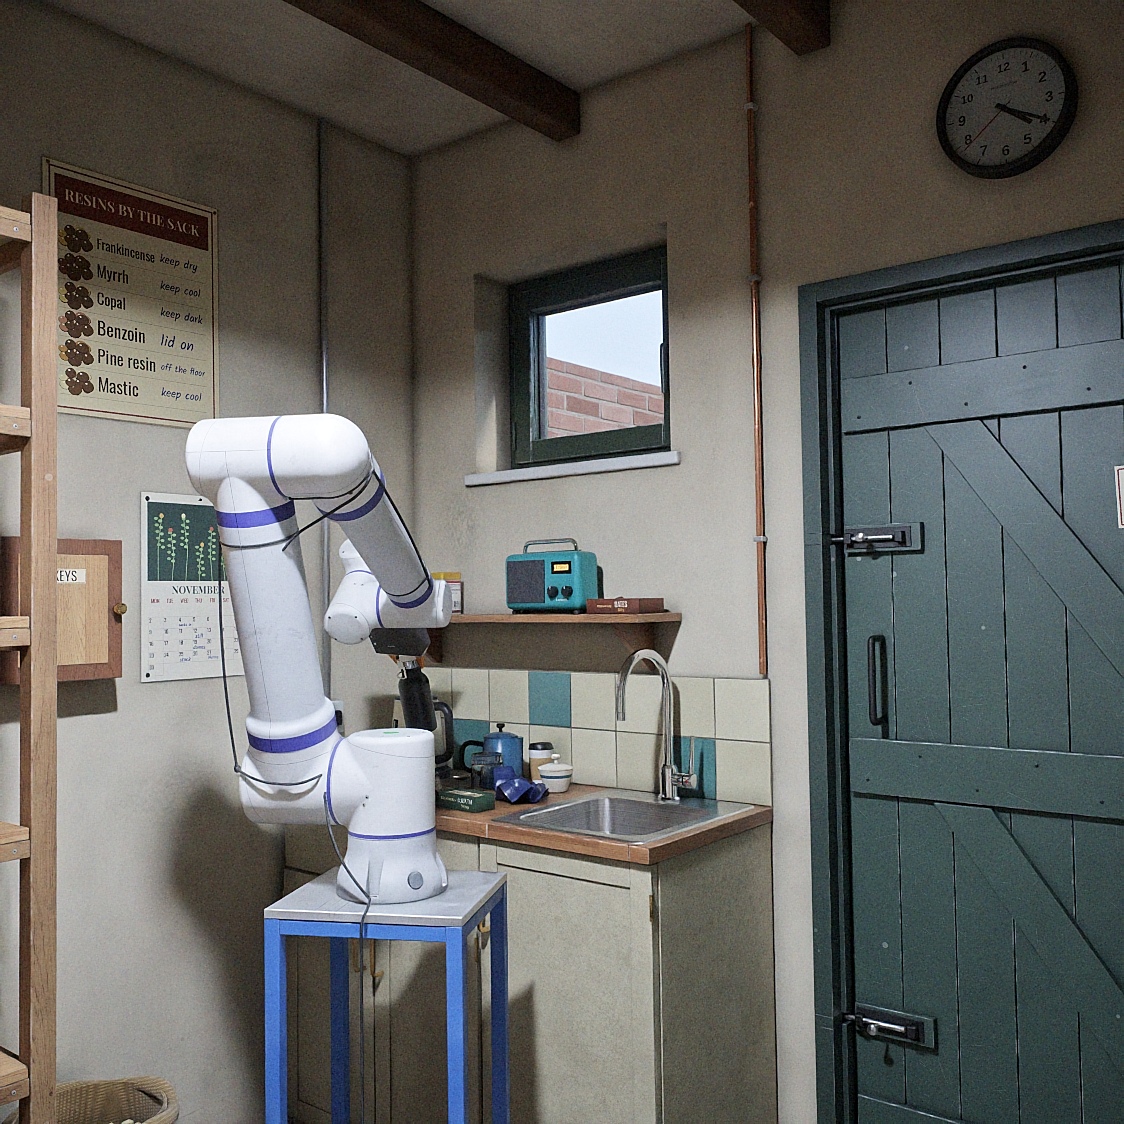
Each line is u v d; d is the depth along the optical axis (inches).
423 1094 96.20
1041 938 84.48
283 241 112.35
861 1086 94.12
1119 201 79.79
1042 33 83.37
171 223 102.05
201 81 105.32
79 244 94.92
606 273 115.02
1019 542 86.04
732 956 90.20
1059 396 84.35
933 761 89.94
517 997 89.60
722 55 101.05
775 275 97.21
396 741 75.01
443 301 123.29
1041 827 85.33
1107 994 81.50
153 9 94.68
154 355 100.21
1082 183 81.39
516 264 117.31
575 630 110.60
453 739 112.56
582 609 105.22
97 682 95.04
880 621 93.81
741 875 91.82
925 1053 90.70
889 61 90.95
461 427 121.17
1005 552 87.42
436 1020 95.37
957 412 89.24
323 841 105.35
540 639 113.47
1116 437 82.50
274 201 111.63
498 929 80.91
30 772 72.79
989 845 87.05
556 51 102.98
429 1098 95.73
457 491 121.37
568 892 86.48
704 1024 86.42
